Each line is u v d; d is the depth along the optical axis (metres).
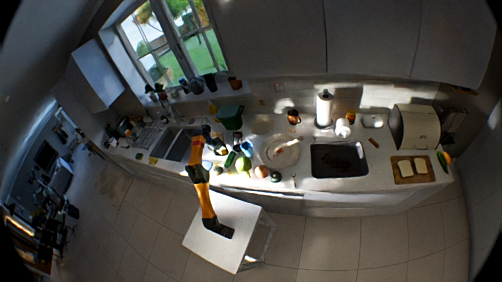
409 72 0.413
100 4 0.634
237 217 0.853
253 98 1.188
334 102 1.029
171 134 1.614
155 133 1.553
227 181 0.946
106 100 1.185
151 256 1.365
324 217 1.373
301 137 1.019
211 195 0.995
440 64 0.309
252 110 1.286
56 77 1.241
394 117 0.784
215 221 0.738
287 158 0.946
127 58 1.306
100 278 0.974
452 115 0.603
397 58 0.400
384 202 0.811
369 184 0.686
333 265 1.007
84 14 0.618
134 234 1.612
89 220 1.853
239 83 1.210
